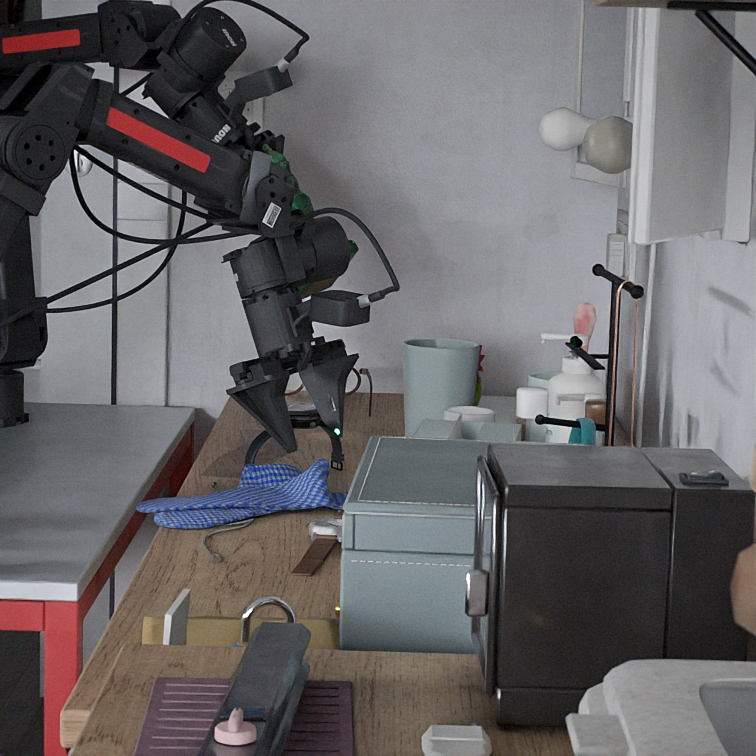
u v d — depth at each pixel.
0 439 2.239
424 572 1.270
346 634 1.280
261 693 0.998
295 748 1.012
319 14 2.467
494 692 1.058
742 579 0.515
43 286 3.566
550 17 2.464
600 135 1.556
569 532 1.043
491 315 2.520
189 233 1.961
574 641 1.052
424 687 1.133
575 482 1.049
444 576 1.270
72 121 1.795
